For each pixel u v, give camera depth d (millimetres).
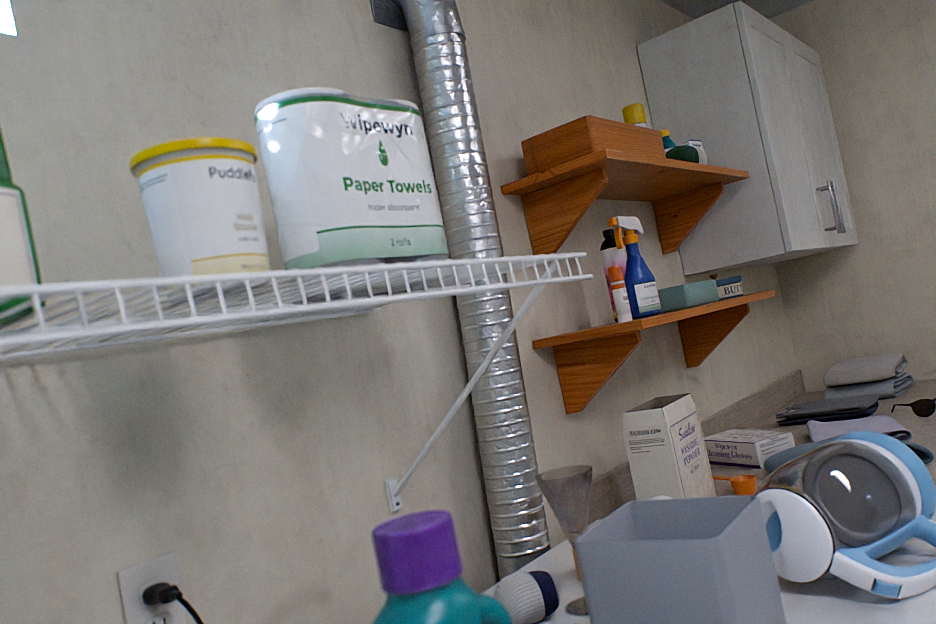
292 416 1099
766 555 783
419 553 507
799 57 2566
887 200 2739
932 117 2635
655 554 719
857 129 2774
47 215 886
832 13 2787
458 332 1422
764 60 2228
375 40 1385
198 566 952
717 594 689
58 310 877
